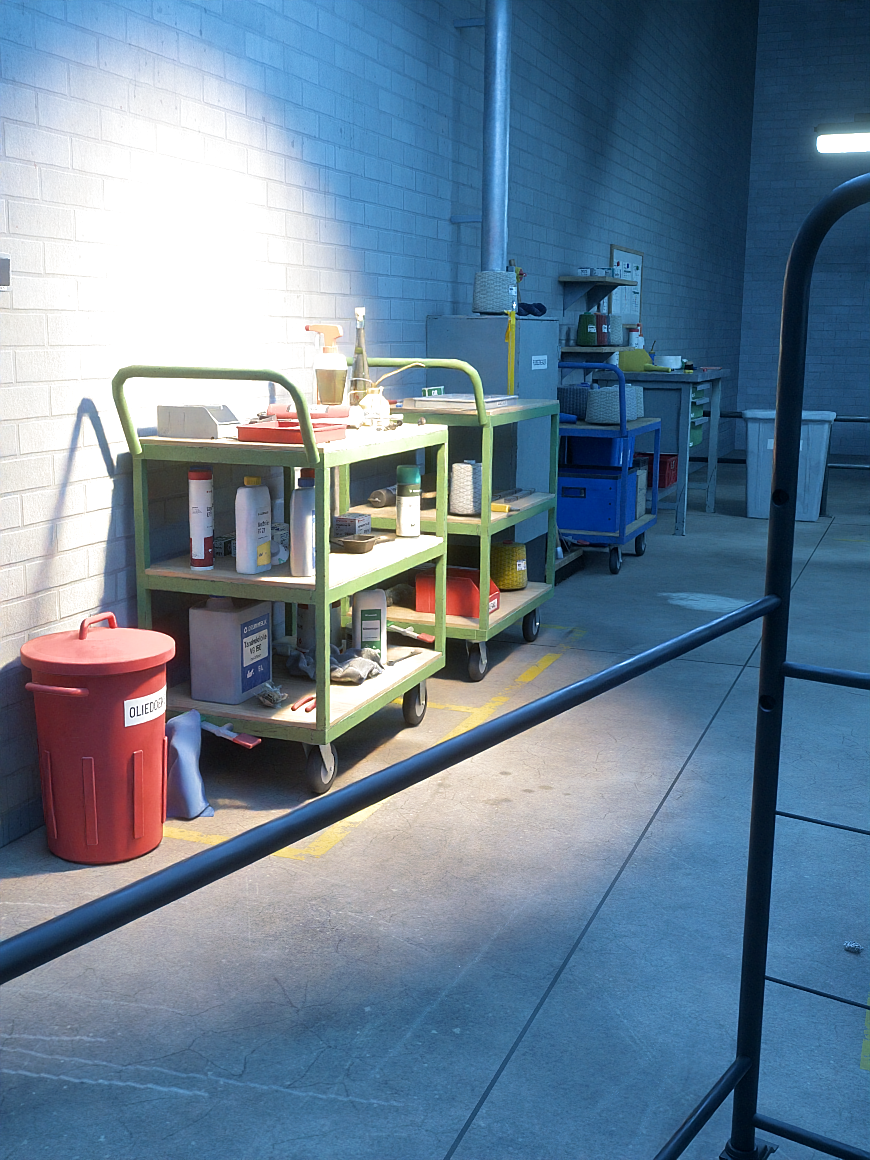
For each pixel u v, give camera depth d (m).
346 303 4.133
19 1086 1.900
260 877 2.631
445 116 4.797
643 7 7.550
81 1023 2.073
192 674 3.145
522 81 5.598
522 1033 2.058
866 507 8.364
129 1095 1.881
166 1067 1.953
